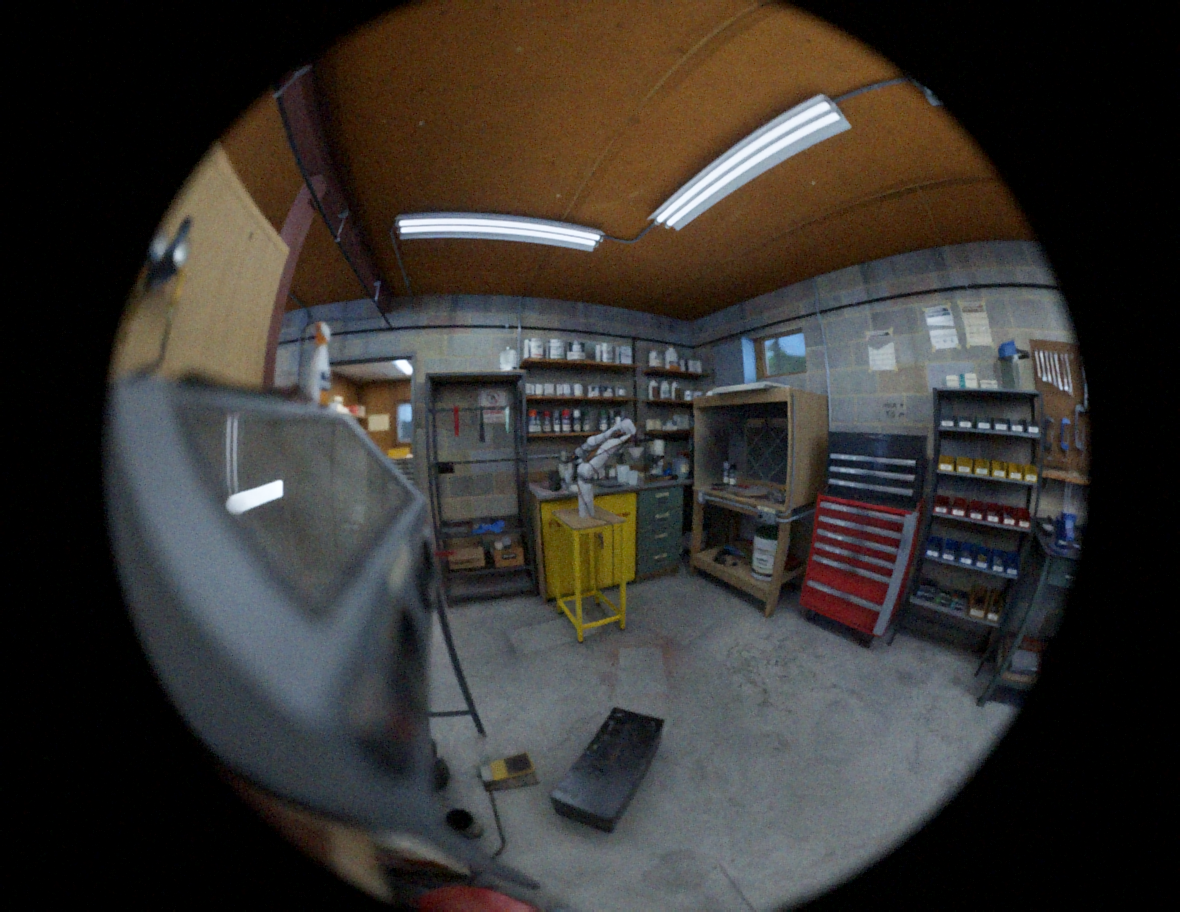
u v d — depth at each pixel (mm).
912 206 575
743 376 2509
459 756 800
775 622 1745
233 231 192
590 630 1909
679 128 714
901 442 1123
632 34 237
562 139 811
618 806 513
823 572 1536
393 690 201
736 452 2641
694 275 2151
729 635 1709
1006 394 498
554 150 879
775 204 1099
